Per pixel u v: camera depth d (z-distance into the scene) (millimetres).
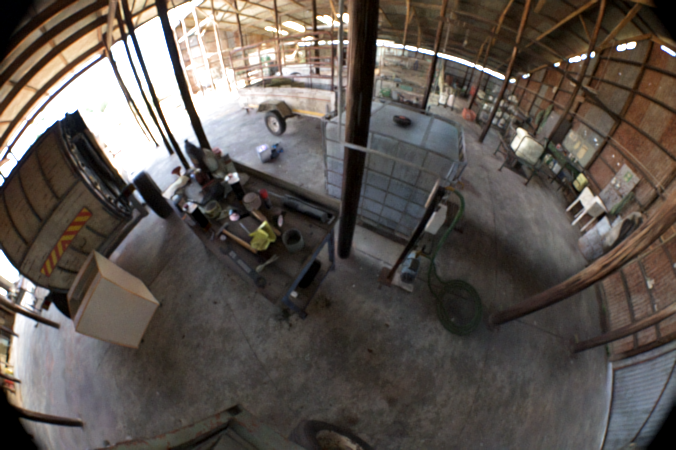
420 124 1493
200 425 245
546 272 1615
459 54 7930
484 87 9302
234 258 870
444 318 1414
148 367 870
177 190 1195
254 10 5434
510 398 806
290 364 1200
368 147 1331
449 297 1563
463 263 1793
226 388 982
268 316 1445
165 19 524
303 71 5614
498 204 2426
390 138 1161
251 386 1036
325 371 1181
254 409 910
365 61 559
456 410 877
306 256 910
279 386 1071
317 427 743
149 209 2213
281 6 5345
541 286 1502
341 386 1105
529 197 2630
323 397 1041
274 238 965
